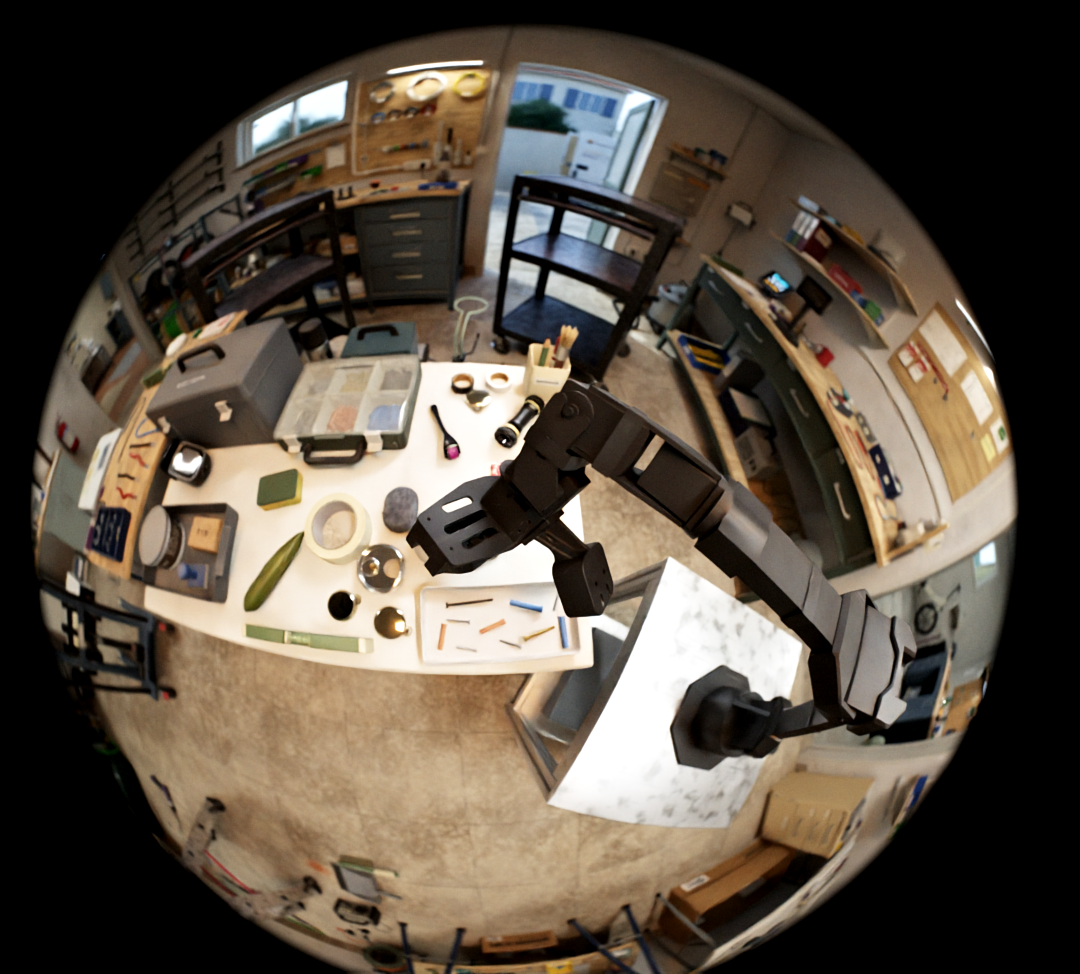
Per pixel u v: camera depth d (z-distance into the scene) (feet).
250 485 1.461
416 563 1.495
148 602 0.940
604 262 3.760
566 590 0.695
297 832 1.765
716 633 1.580
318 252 3.834
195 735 1.859
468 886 1.944
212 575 1.191
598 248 4.070
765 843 2.025
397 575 1.455
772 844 1.843
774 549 0.485
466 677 3.348
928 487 1.601
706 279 4.234
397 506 1.519
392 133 2.279
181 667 2.270
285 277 2.730
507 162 12.161
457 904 1.691
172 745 1.460
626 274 3.687
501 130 2.737
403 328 2.486
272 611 1.240
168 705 1.824
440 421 1.771
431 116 2.062
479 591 1.481
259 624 1.192
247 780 1.918
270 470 1.525
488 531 0.811
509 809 2.689
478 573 1.529
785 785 2.679
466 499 1.669
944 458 1.171
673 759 1.247
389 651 1.306
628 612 3.966
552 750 3.115
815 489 4.244
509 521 0.757
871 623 0.395
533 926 1.504
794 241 2.452
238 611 1.180
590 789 1.147
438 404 1.887
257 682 2.689
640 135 2.737
